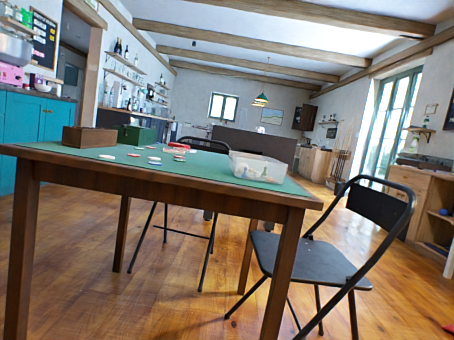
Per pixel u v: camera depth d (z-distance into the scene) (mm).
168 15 4854
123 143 1060
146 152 925
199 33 5223
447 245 2660
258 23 4520
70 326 1036
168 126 7647
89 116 4444
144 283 1385
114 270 1433
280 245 679
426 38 3639
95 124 4537
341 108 6321
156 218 2320
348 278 826
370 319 1416
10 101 2055
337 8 3570
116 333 1041
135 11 4938
